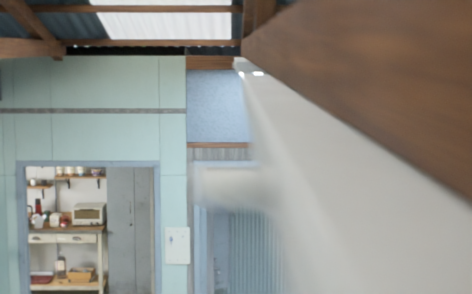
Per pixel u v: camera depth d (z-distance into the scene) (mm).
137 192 7807
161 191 4944
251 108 737
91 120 4883
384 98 336
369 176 277
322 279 169
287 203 273
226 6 4109
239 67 2821
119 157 4914
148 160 4917
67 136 4896
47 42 4420
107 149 4907
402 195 241
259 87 915
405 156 295
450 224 201
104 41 4781
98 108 4872
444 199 235
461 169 224
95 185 8288
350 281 152
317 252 183
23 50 3907
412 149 284
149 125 4888
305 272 208
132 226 7853
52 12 4112
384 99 336
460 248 177
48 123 4885
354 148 355
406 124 294
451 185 234
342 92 461
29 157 4913
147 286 7937
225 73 4931
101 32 4702
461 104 224
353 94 420
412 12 284
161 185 4939
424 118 267
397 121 310
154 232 5030
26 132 4892
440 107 246
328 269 166
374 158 323
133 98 4865
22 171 4934
